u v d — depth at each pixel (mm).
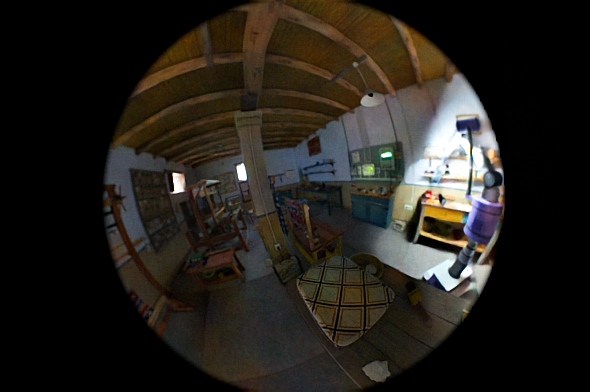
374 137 1782
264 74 728
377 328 157
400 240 1302
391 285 336
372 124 1686
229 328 397
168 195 1307
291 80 958
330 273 376
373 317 141
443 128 471
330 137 2943
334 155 3061
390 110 1193
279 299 900
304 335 448
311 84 1091
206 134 1452
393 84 732
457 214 396
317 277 370
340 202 3286
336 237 1271
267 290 1034
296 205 1116
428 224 871
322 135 3212
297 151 5062
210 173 3456
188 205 2268
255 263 1575
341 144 2682
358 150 2261
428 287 176
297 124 2471
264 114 1768
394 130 1318
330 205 3320
